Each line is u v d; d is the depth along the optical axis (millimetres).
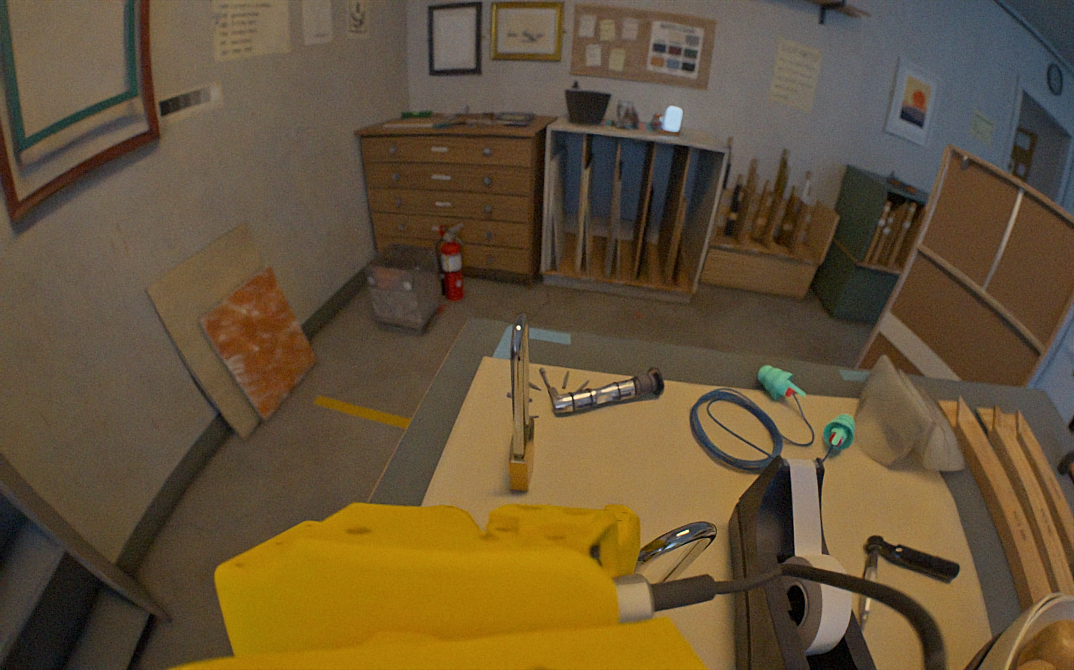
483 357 389
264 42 1053
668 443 311
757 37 1752
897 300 1077
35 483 320
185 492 958
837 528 236
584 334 431
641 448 307
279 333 1395
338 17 1409
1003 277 653
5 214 244
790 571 66
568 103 1842
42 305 416
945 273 871
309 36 1279
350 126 1767
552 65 2061
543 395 351
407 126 1805
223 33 847
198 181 968
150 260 827
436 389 350
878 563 205
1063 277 433
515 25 1936
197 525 877
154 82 656
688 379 379
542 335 425
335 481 1144
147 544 725
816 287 2400
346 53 1562
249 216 1250
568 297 2169
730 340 1920
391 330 1838
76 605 309
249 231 1265
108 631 348
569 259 2331
